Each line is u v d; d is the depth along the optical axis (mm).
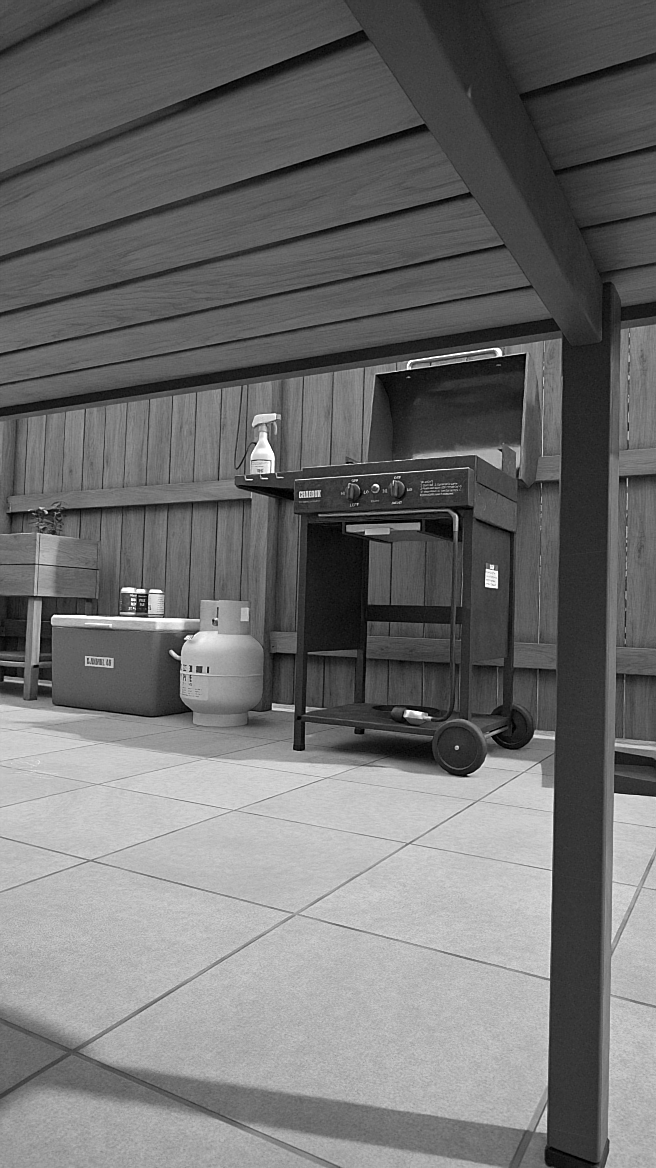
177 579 3579
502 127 363
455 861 1315
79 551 3560
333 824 1524
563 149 450
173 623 3013
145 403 3736
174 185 502
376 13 277
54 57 387
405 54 297
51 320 746
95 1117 625
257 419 2588
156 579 3644
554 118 423
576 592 598
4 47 386
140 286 661
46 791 1721
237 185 506
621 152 451
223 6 351
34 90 412
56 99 419
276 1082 680
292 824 1515
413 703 2962
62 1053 714
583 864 585
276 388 3294
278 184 497
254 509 3278
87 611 3631
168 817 1538
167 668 2991
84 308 713
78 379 937
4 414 1088
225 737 2535
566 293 509
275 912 1067
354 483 2230
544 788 1910
